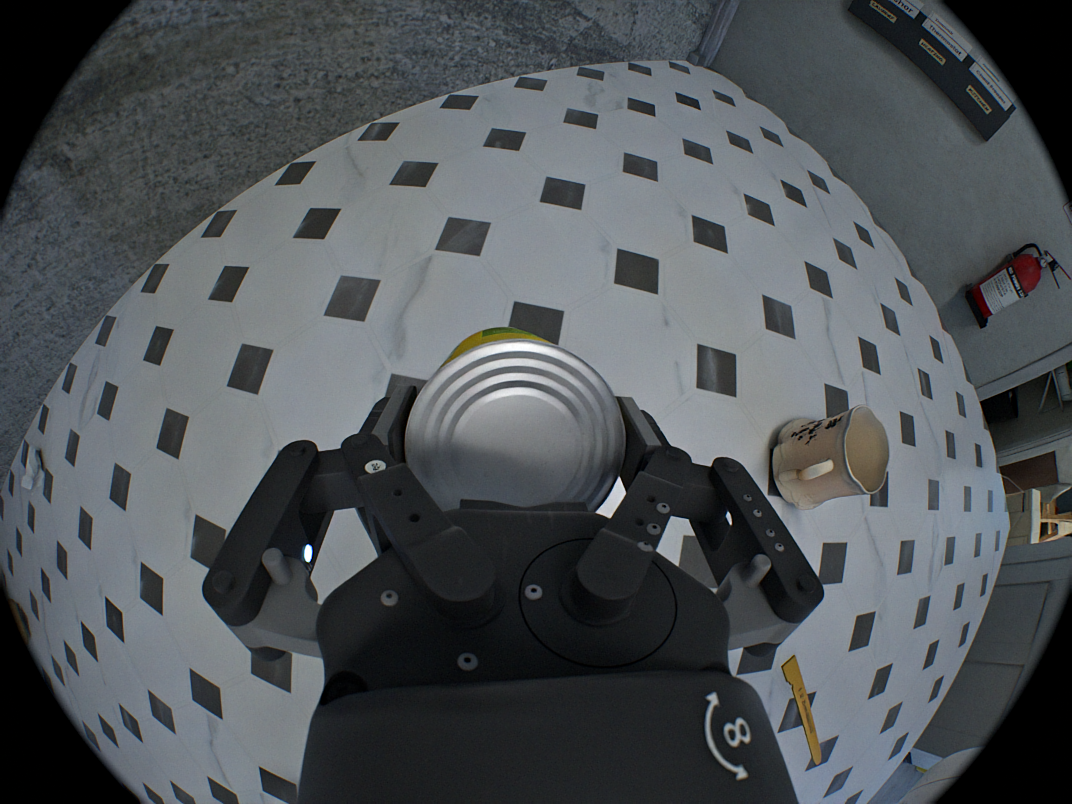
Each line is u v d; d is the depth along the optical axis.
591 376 0.125
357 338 0.297
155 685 0.165
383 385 0.288
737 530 0.090
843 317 0.365
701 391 0.313
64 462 0.208
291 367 0.284
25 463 0.179
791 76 0.746
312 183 0.345
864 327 0.367
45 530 0.169
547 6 0.329
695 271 0.351
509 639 0.057
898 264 0.431
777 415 0.315
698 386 0.314
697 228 0.370
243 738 0.174
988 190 0.367
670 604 0.065
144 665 0.169
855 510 0.296
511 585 0.068
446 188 0.352
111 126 0.121
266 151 0.315
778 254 0.377
